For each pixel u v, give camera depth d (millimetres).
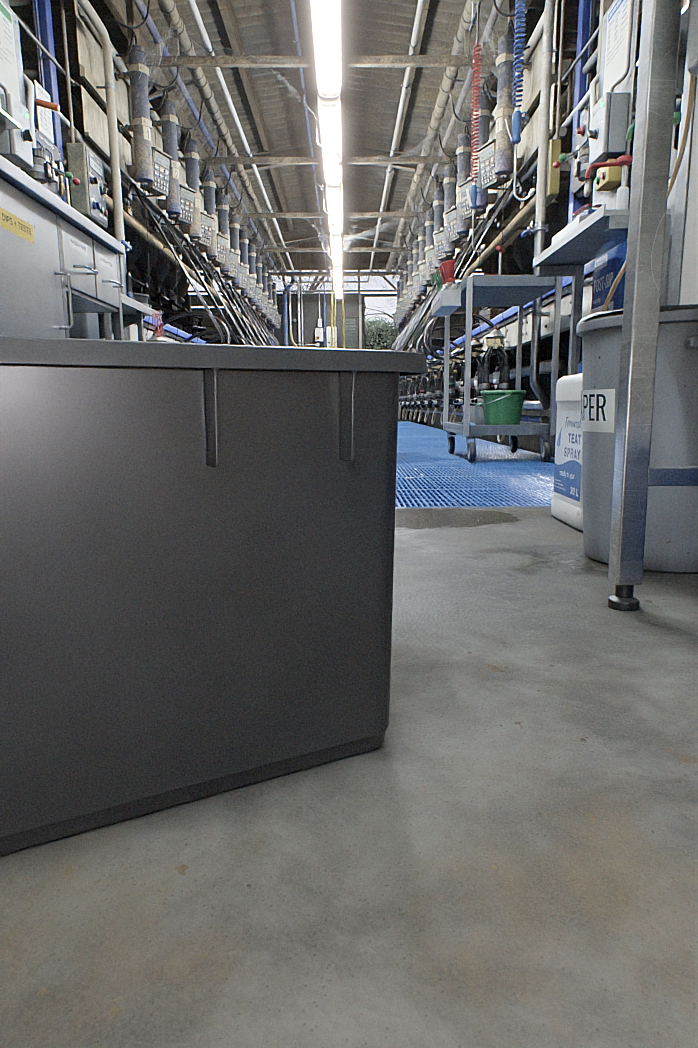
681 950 373
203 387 462
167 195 4772
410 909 402
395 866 439
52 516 430
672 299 1674
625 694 695
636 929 387
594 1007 338
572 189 3727
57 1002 344
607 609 979
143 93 4385
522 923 391
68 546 437
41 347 394
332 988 349
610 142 2875
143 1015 336
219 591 490
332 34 3922
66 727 454
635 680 729
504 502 2057
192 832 476
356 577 543
